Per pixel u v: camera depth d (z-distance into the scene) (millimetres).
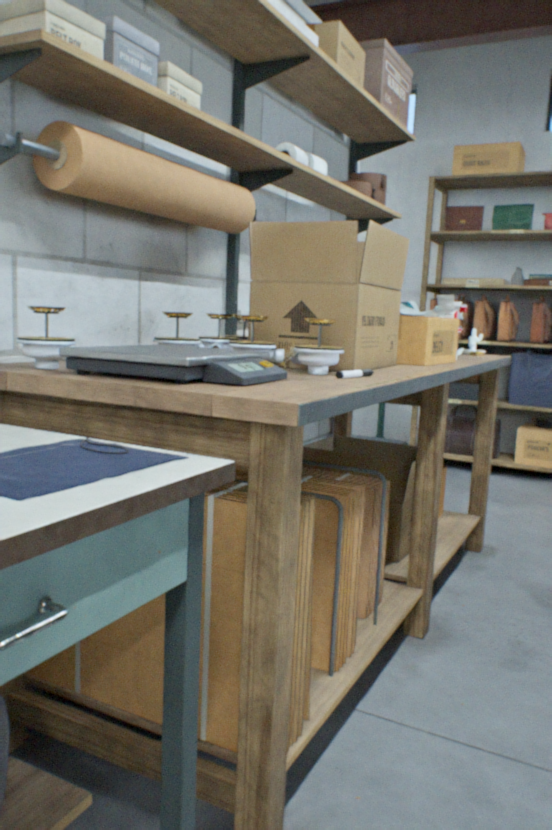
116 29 1422
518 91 4655
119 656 1439
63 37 1304
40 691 1751
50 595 731
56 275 1650
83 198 1705
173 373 1236
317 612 1642
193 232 2140
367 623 1915
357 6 4337
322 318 1693
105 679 1465
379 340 1846
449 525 2876
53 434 1138
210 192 1860
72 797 1155
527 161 4677
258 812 1222
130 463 934
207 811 1399
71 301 1703
